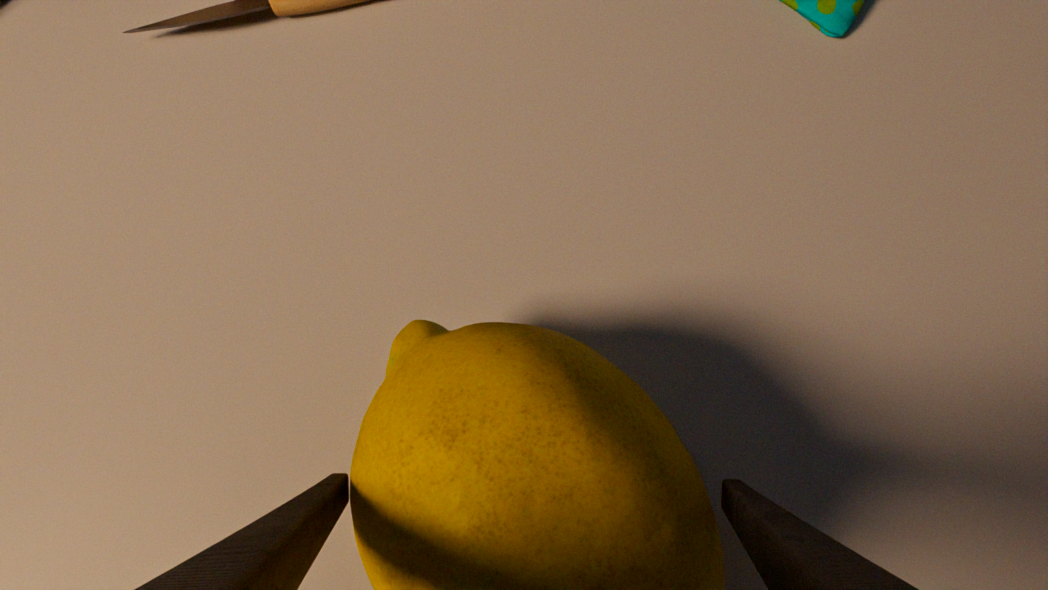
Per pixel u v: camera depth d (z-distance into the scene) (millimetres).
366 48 225
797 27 217
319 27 230
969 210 188
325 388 179
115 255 199
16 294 196
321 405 177
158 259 198
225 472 172
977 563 154
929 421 167
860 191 193
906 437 166
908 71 208
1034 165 193
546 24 224
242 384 181
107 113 220
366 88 218
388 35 226
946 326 176
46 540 168
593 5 226
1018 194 189
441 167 204
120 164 212
